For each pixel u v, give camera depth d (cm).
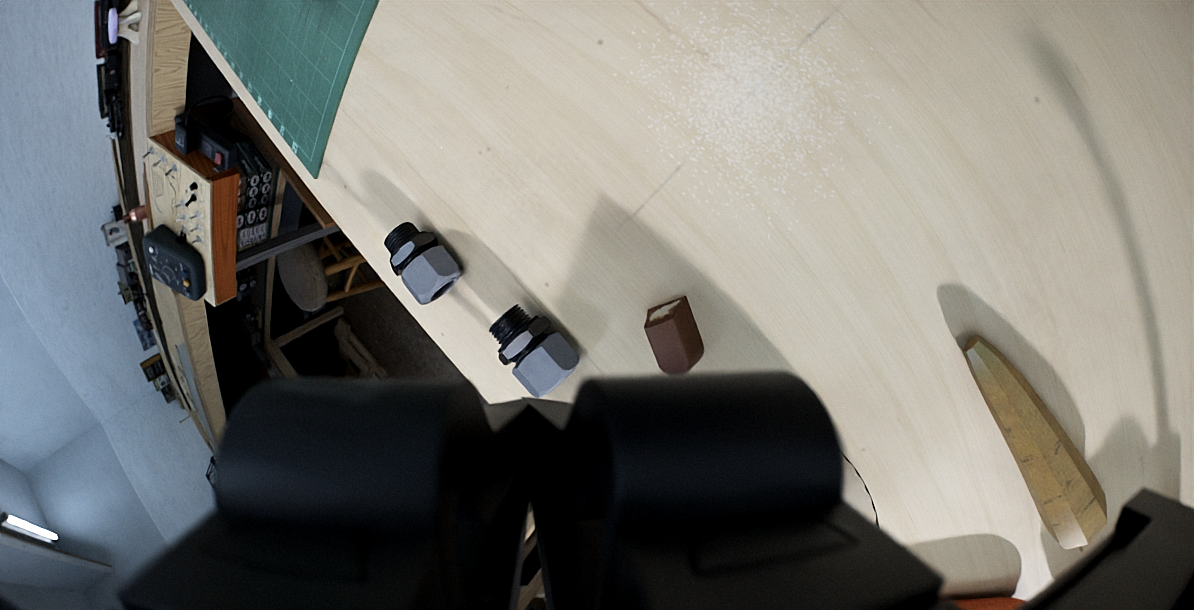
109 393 169.3
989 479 12.1
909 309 12.4
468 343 26.8
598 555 6.5
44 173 70.1
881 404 14.5
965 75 7.4
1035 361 9.4
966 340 11.2
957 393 12.2
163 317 115.3
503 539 6.8
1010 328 9.8
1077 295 7.4
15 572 71.1
